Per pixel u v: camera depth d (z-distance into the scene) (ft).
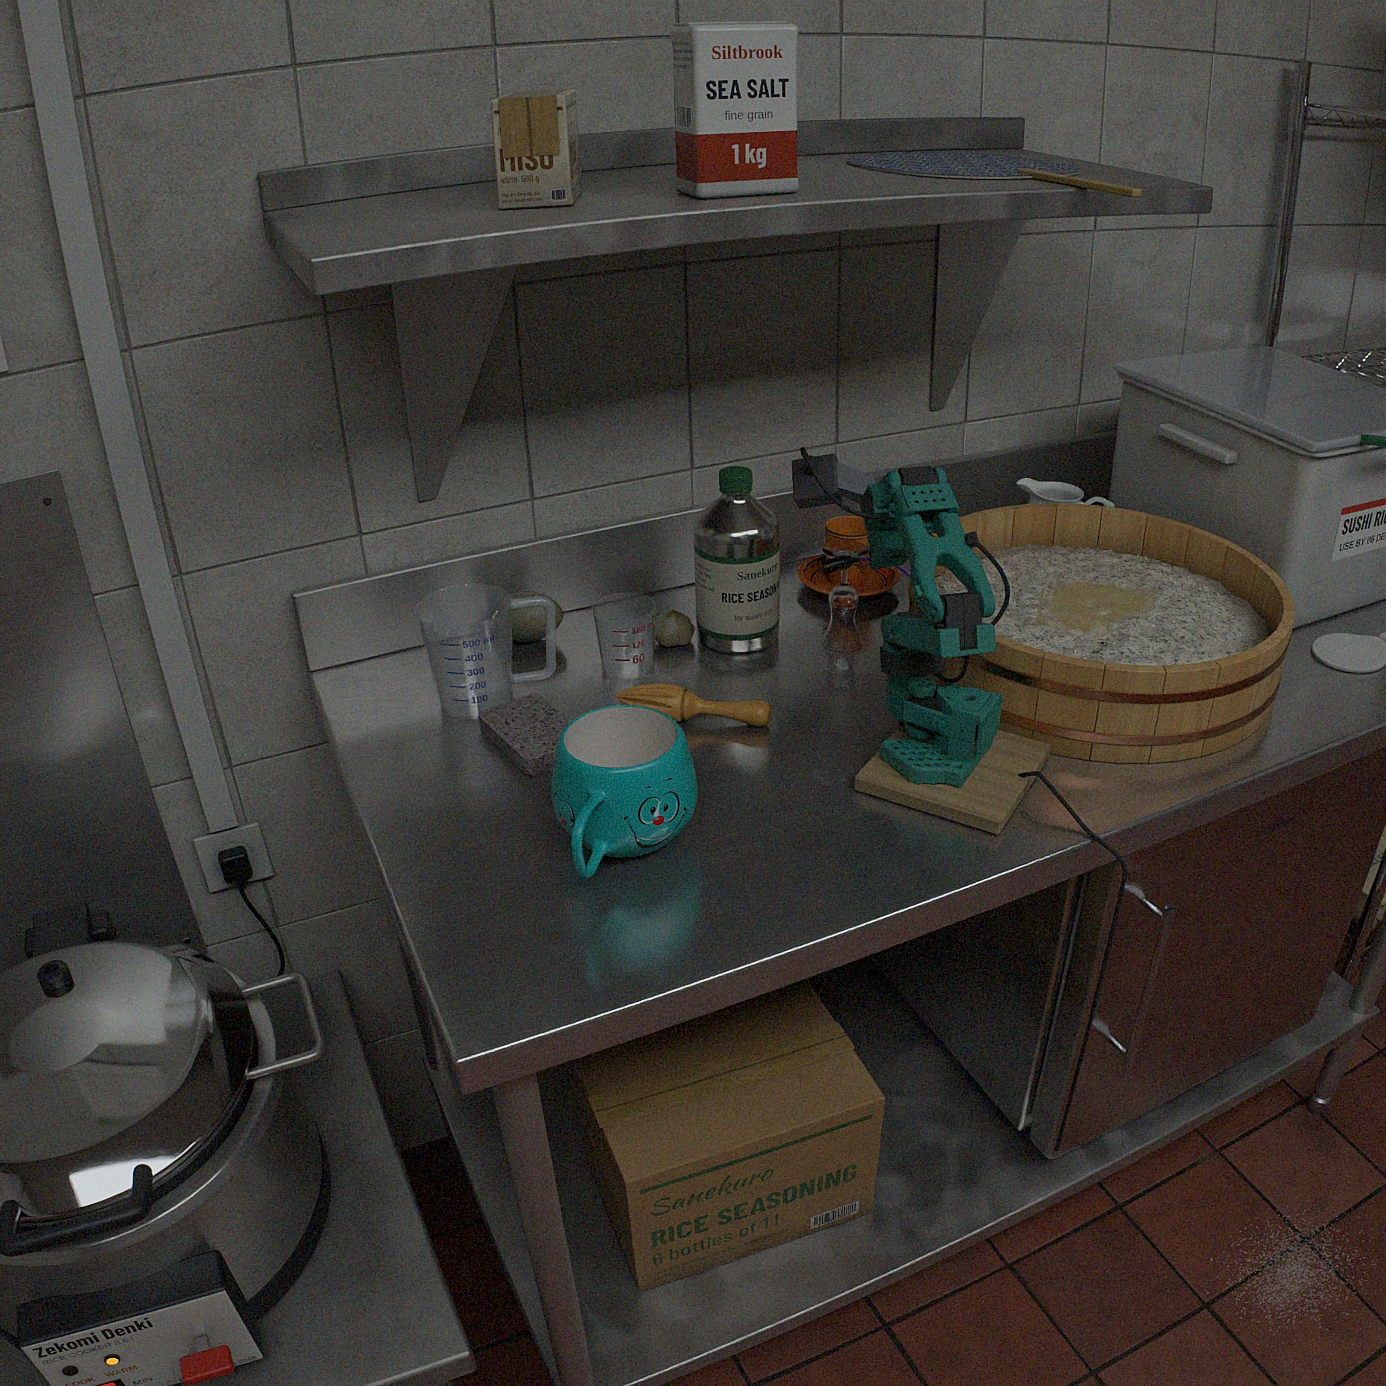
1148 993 4.080
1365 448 4.167
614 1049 4.559
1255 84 5.010
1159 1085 4.808
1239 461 4.423
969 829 3.518
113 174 3.360
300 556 4.259
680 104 3.213
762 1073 4.437
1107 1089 4.602
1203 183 5.164
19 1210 2.992
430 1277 3.774
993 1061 4.944
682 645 4.495
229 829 4.613
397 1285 3.743
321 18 3.397
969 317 4.966
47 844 4.305
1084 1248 5.331
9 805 4.163
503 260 2.964
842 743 3.925
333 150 3.625
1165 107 4.872
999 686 3.842
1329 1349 4.718
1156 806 3.582
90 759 4.231
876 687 4.222
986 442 5.355
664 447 4.686
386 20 3.485
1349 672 4.246
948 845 3.457
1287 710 4.030
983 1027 4.958
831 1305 4.381
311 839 4.843
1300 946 4.793
